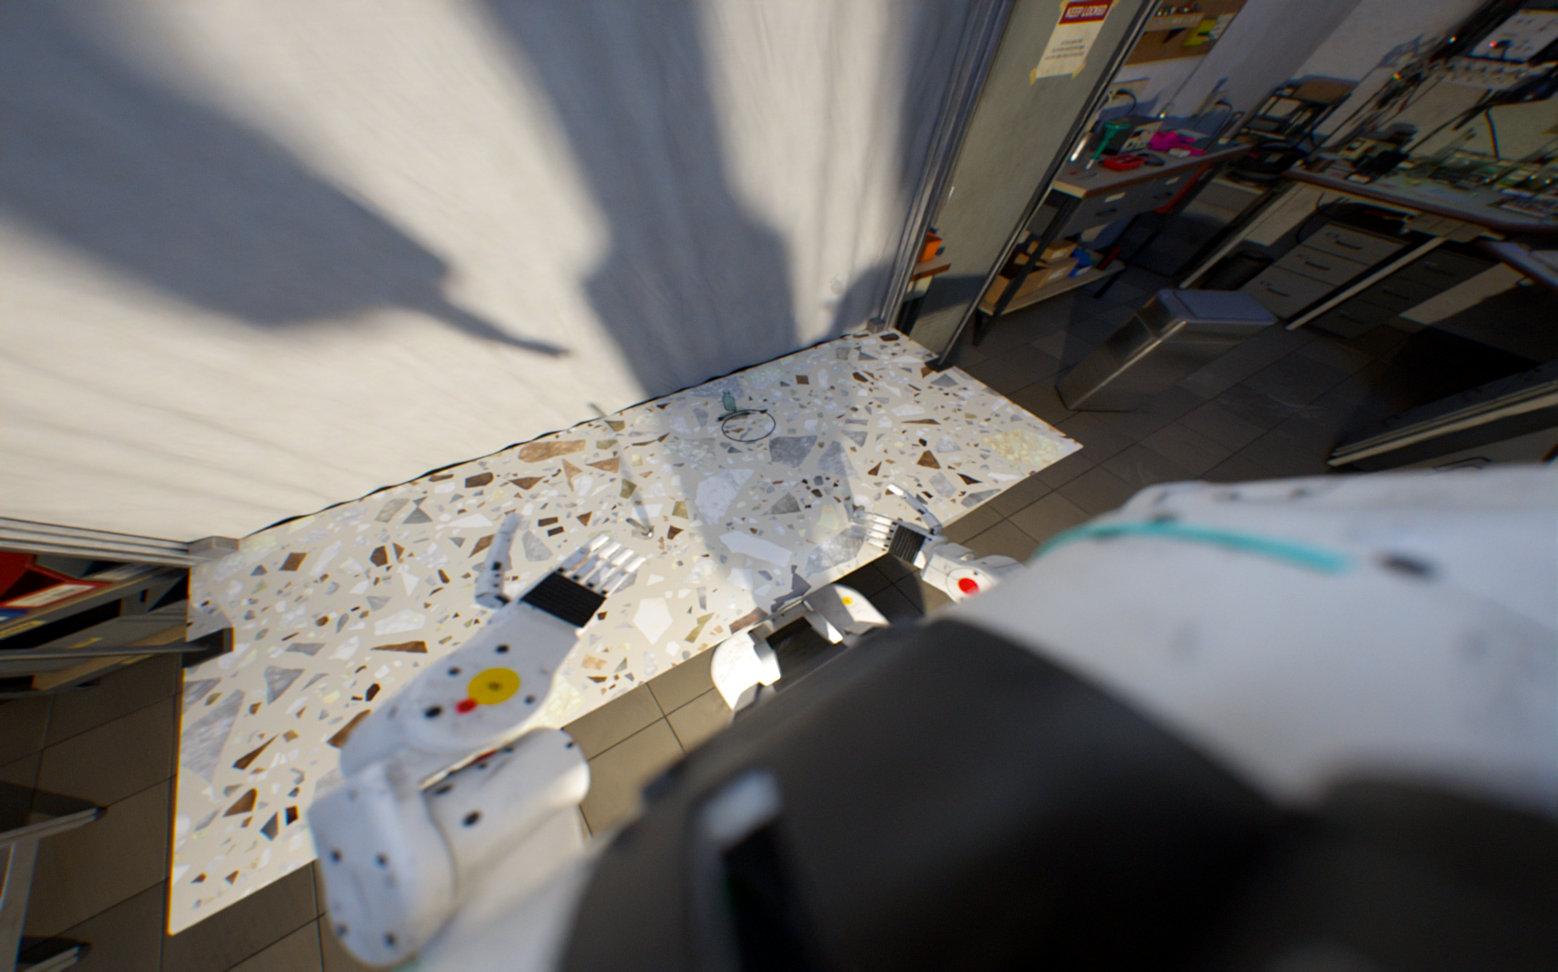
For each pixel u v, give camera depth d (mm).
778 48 488
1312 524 86
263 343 494
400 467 763
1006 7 531
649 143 506
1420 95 1909
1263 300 2390
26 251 355
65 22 282
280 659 603
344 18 332
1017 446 865
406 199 441
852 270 887
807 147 602
